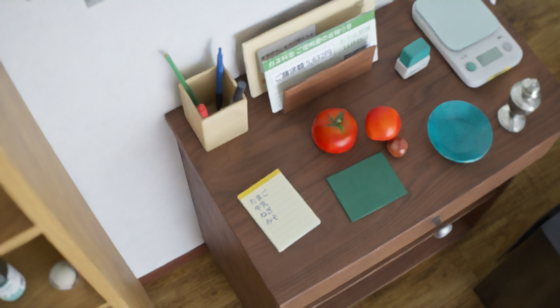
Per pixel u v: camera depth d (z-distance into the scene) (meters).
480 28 1.150
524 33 2.095
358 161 1.073
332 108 1.061
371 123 1.051
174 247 1.644
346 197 1.043
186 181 1.369
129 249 1.501
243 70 1.131
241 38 1.047
